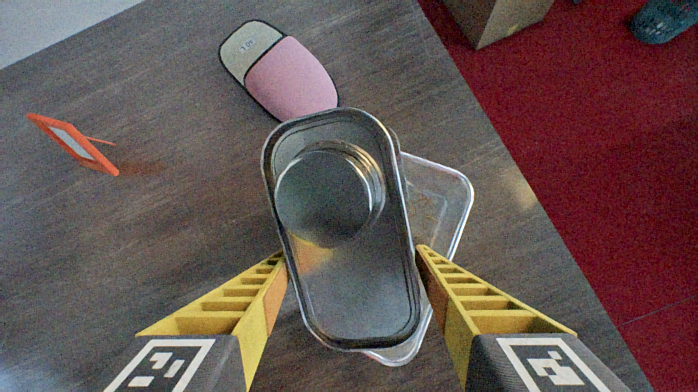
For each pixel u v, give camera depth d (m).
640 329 1.045
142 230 0.458
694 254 1.074
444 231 0.365
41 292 0.458
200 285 0.424
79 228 0.475
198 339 0.074
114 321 0.430
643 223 1.120
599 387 0.060
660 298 1.058
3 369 0.438
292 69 0.409
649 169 1.160
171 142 0.488
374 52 0.472
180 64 0.523
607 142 1.206
